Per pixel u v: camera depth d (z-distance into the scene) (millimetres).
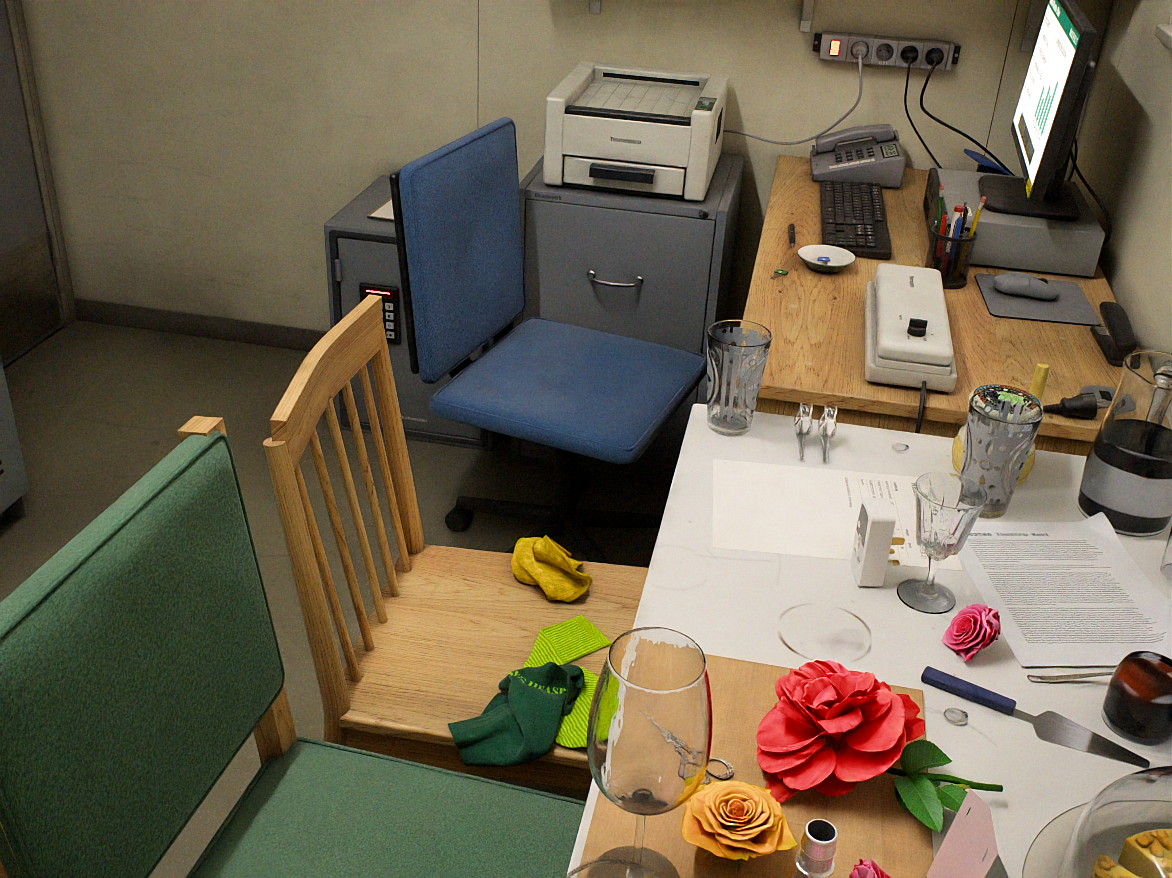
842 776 1059
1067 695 1233
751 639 1287
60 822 1031
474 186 2325
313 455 1504
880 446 1668
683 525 1472
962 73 2766
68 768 1034
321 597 1465
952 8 2704
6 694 962
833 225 2413
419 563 1840
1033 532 1496
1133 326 2132
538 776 1553
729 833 988
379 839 1339
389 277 2852
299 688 2245
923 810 1050
